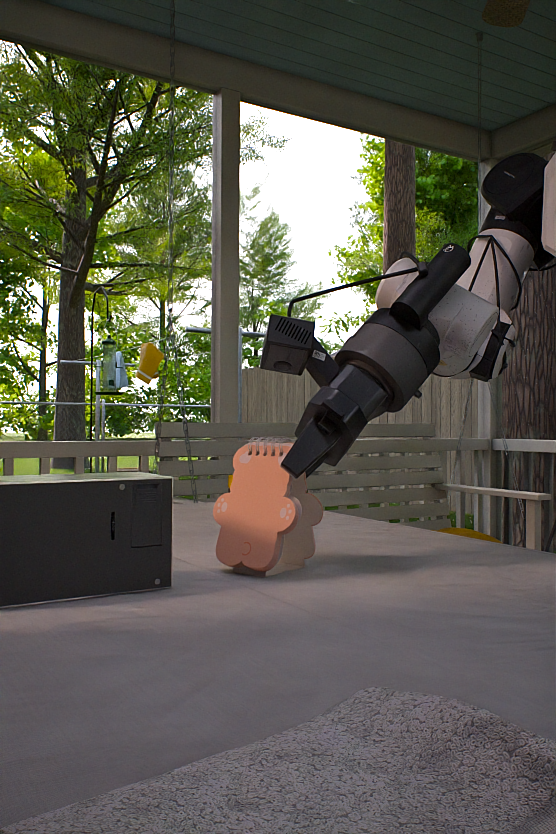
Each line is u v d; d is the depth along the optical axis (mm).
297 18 2893
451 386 7748
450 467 7749
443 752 214
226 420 3168
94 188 16223
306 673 425
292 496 696
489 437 3977
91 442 2881
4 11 2721
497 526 3992
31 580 576
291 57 3198
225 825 183
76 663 440
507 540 3924
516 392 5543
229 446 2614
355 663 443
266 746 230
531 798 188
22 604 573
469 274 1083
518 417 5524
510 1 2305
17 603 570
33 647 471
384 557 797
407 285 785
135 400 43054
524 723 356
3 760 314
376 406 716
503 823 183
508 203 1090
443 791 199
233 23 2929
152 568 628
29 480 587
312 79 3401
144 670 428
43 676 417
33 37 2775
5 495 566
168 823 183
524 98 3585
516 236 1089
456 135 3865
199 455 2547
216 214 3202
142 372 7154
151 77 3088
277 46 3105
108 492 608
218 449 2589
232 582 667
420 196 37136
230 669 431
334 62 3240
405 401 750
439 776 205
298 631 511
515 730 206
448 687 404
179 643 481
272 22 2920
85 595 598
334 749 225
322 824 184
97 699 383
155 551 629
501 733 207
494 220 1112
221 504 732
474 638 497
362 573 711
